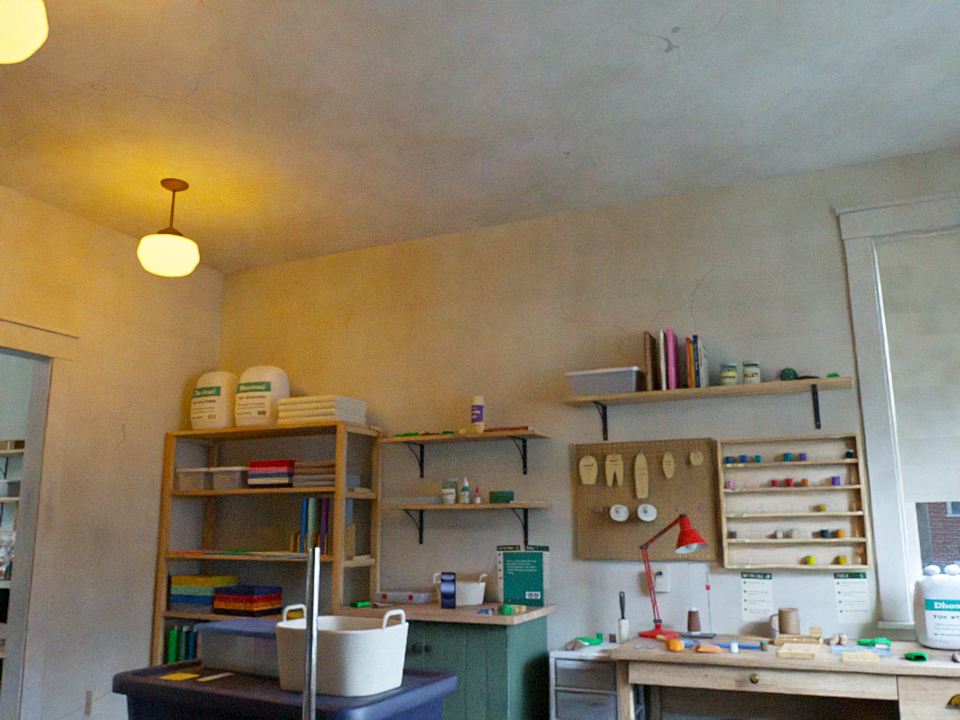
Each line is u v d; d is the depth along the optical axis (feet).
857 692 8.500
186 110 9.843
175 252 11.402
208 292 15.866
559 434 12.611
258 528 14.761
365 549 13.710
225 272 16.276
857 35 8.371
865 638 10.280
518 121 10.221
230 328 15.985
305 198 12.598
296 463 13.135
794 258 11.580
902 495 10.428
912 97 9.616
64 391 12.570
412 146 10.884
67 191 12.192
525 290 13.341
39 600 11.812
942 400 10.419
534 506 11.804
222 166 11.422
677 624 11.316
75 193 12.272
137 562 13.635
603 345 12.579
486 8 7.936
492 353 13.382
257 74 9.071
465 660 10.844
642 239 12.633
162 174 11.654
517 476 12.778
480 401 12.911
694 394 11.332
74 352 12.797
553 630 12.059
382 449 13.940
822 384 10.584
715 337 11.856
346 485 13.071
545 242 13.351
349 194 12.463
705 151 11.076
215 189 12.211
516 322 13.300
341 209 13.059
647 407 12.095
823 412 11.023
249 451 15.189
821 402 11.059
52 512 12.167
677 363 11.777
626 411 12.221
